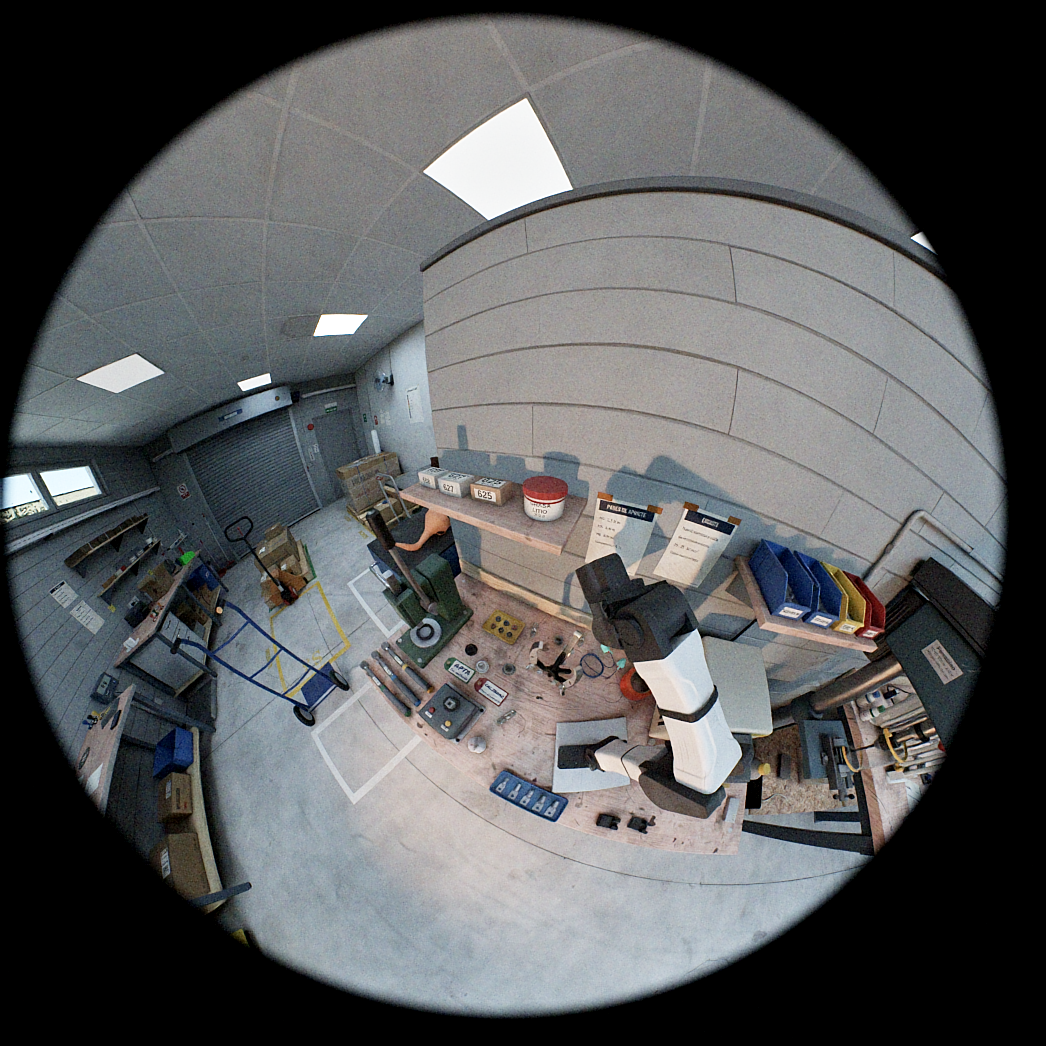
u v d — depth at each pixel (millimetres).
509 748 317
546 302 268
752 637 267
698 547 330
